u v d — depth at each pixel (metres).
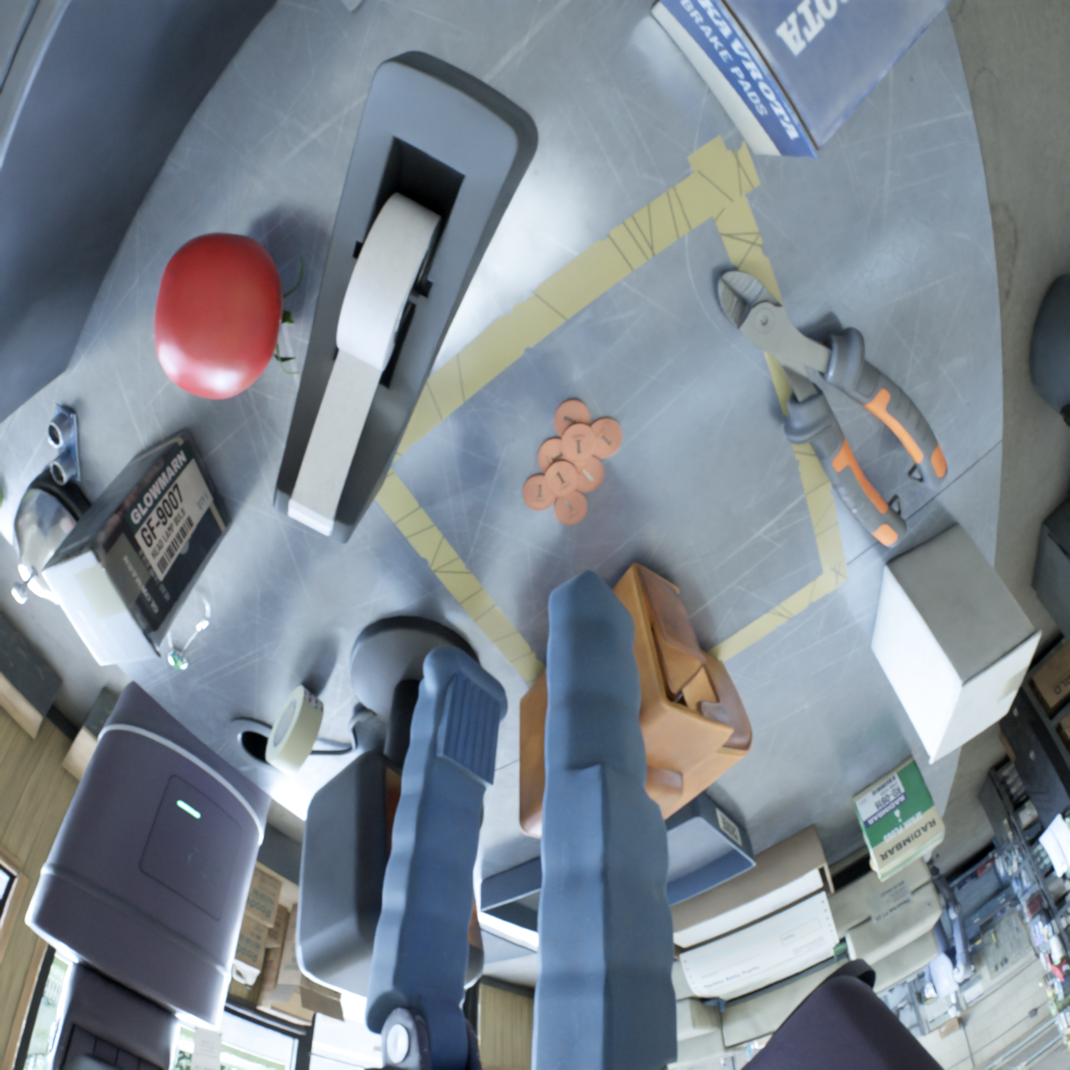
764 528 0.280
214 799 0.521
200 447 0.243
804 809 0.487
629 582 0.274
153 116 0.131
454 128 0.126
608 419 0.242
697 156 0.179
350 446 0.187
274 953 2.573
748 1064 0.066
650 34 0.154
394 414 0.201
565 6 0.149
